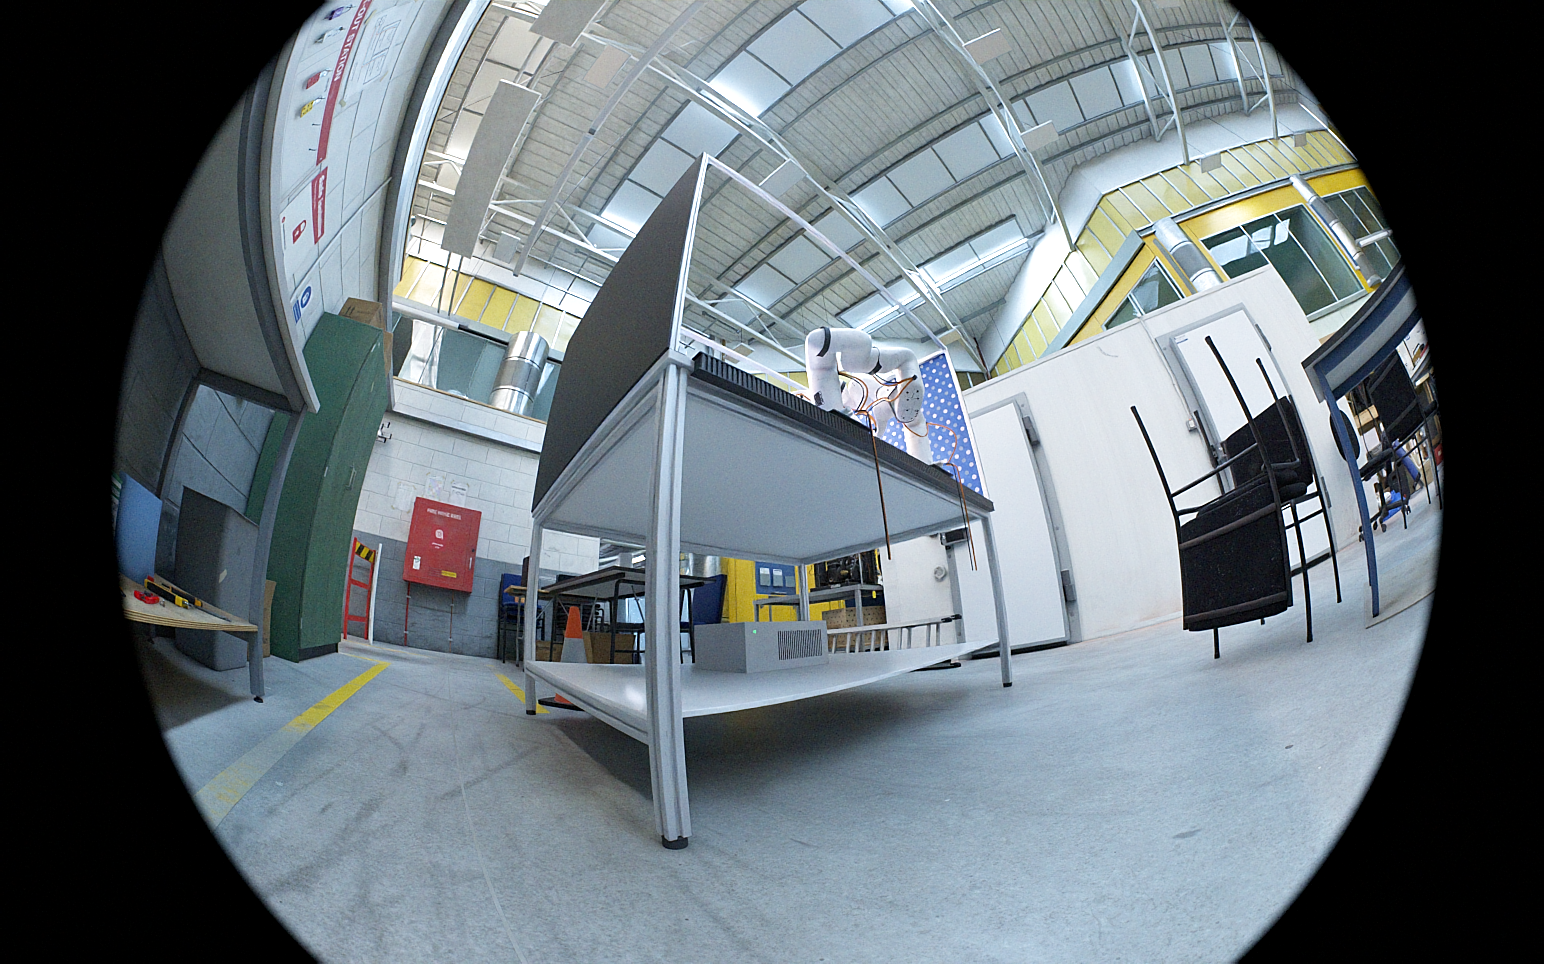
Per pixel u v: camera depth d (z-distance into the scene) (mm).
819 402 1176
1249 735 255
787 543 2196
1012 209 6926
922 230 7691
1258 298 1408
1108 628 2224
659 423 718
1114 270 5325
